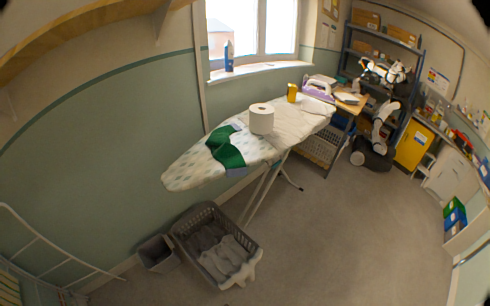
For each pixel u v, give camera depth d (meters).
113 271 0.851
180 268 1.040
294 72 1.250
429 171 1.389
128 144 0.634
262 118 0.653
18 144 0.205
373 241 1.091
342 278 0.915
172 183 0.517
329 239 1.184
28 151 0.256
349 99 1.140
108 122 0.517
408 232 1.049
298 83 1.387
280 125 0.772
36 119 0.255
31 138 0.257
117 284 0.843
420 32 0.751
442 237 0.806
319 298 0.834
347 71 2.126
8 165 0.169
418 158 1.394
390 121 1.717
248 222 1.237
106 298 0.719
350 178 1.677
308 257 1.092
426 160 1.556
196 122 0.858
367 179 1.651
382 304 0.635
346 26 1.436
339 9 1.161
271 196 1.545
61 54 0.235
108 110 0.494
